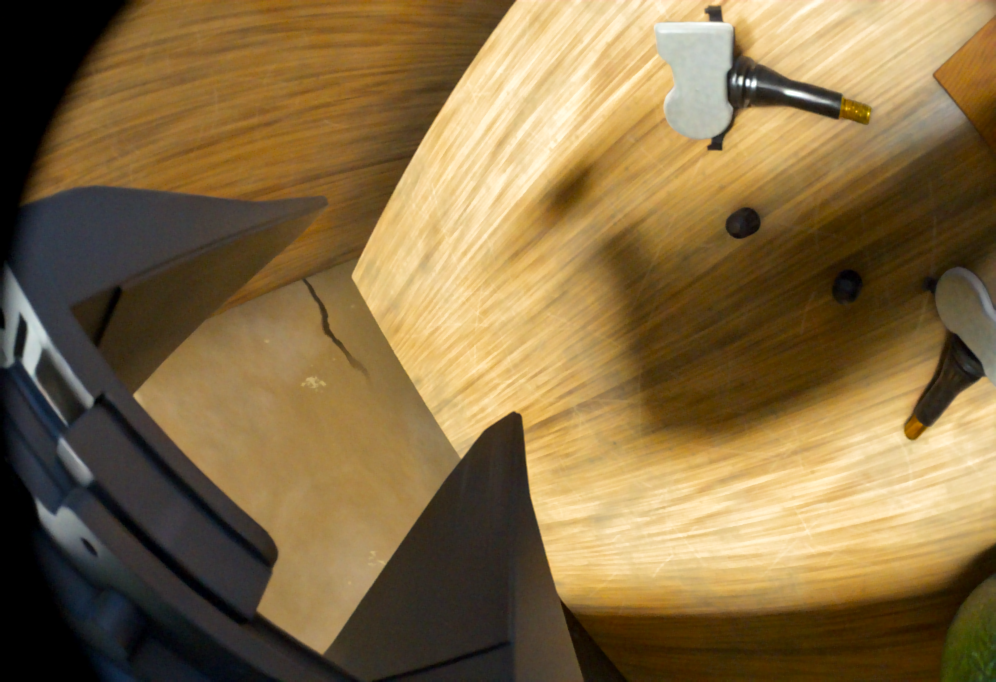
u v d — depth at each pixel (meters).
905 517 0.176
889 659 0.204
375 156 0.310
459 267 0.298
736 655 0.286
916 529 0.174
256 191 0.253
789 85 0.134
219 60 0.146
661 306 0.219
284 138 0.228
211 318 0.348
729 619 0.275
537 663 0.076
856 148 0.139
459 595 0.091
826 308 0.171
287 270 0.374
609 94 0.189
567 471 0.313
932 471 0.162
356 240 0.413
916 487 0.169
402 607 0.098
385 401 0.421
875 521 0.187
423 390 0.391
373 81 0.234
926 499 0.167
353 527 0.364
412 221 0.310
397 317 0.372
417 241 0.315
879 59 0.118
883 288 0.153
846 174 0.145
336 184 0.310
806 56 0.134
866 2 0.110
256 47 0.155
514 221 0.254
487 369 0.322
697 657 0.314
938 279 0.137
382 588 0.108
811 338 0.179
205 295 0.080
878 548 0.190
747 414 0.213
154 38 0.109
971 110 0.103
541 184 0.233
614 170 0.205
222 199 0.072
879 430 0.173
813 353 0.181
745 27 0.142
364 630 0.099
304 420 0.372
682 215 0.194
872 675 0.216
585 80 0.193
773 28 0.136
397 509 0.392
